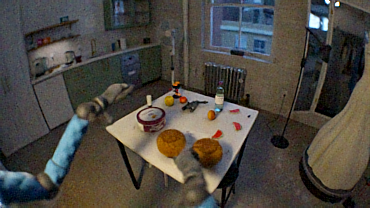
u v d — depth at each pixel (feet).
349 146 2.721
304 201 3.470
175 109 3.948
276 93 7.728
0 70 3.545
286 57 6.677
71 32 7.615
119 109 8.812
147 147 2.776
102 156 5.568
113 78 9.312
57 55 7.331
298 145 5.764
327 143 3.474
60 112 6.963
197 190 1.108
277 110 8.014
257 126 7.198
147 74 11.469
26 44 5.413
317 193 3.398
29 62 5.895
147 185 4.581
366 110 2.425
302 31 5.626
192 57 10.395
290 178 4.393
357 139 2.577
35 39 5.809
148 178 4.831
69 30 7.455
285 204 3.578
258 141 6.270
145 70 11.207
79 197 3.803
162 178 4.853
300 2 5.062
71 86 7.198
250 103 8.996
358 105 2.624
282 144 5.852
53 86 6.312
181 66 11.304
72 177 4.447
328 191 3.039
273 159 5.294
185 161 1.557
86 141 6.268
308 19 4.557
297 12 5.388
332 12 4.095
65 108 7.177
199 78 10.715
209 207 1.019
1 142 3.977
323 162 3.390
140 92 10.828
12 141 4.592
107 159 5.455
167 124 3.401
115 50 9.742
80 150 5.728
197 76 10.756
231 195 4.195
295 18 5.585
